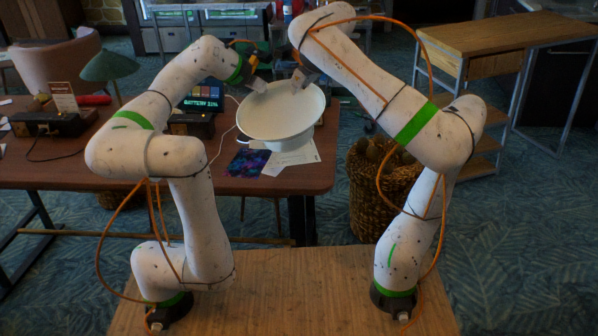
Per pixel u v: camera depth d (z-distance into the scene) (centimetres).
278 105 148.9
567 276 236.8
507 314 218.5
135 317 138.5
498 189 302.1
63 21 583.1
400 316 129.3
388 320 133.8
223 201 303.5
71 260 262.1
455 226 273.1
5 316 230.0
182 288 125.5
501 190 301.1
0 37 602.0
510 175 315.0
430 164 102.5
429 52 286.3
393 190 232.3
